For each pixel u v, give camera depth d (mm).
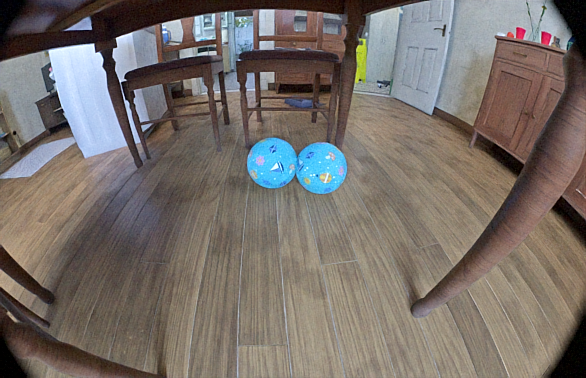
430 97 1803
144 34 880
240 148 966
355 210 620
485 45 1019
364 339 310
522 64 558
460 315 309
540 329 184
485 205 628
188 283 403
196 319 336
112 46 484
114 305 317
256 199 657
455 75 1512
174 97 2271
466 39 1207
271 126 1227
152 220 556
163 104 1389
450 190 715
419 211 612
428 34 1548
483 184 764
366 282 418
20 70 940
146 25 480
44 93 1538
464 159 991
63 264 358
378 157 926
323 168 577
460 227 539
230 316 351
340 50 1849
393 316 343
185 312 345
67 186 684
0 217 405
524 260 377
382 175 793
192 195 665
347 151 963
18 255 308
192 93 2295
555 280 267
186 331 311
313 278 432
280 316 358
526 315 237
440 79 1610
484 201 651
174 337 296
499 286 337
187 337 301
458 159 982
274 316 357
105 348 231
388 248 495
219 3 489
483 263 187
